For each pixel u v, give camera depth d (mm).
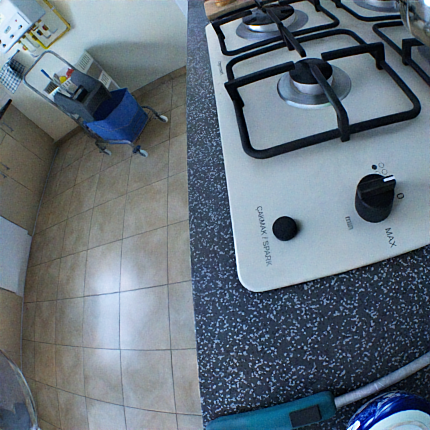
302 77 278
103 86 1614
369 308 186
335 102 224
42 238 2061
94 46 1765
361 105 259
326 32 316
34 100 2086
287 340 204
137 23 1660
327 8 375
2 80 1672
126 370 1216
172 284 1328
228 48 417
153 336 1245
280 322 214
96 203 1877
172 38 1839
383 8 315
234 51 376
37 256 1994
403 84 226
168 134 1850
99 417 1138
